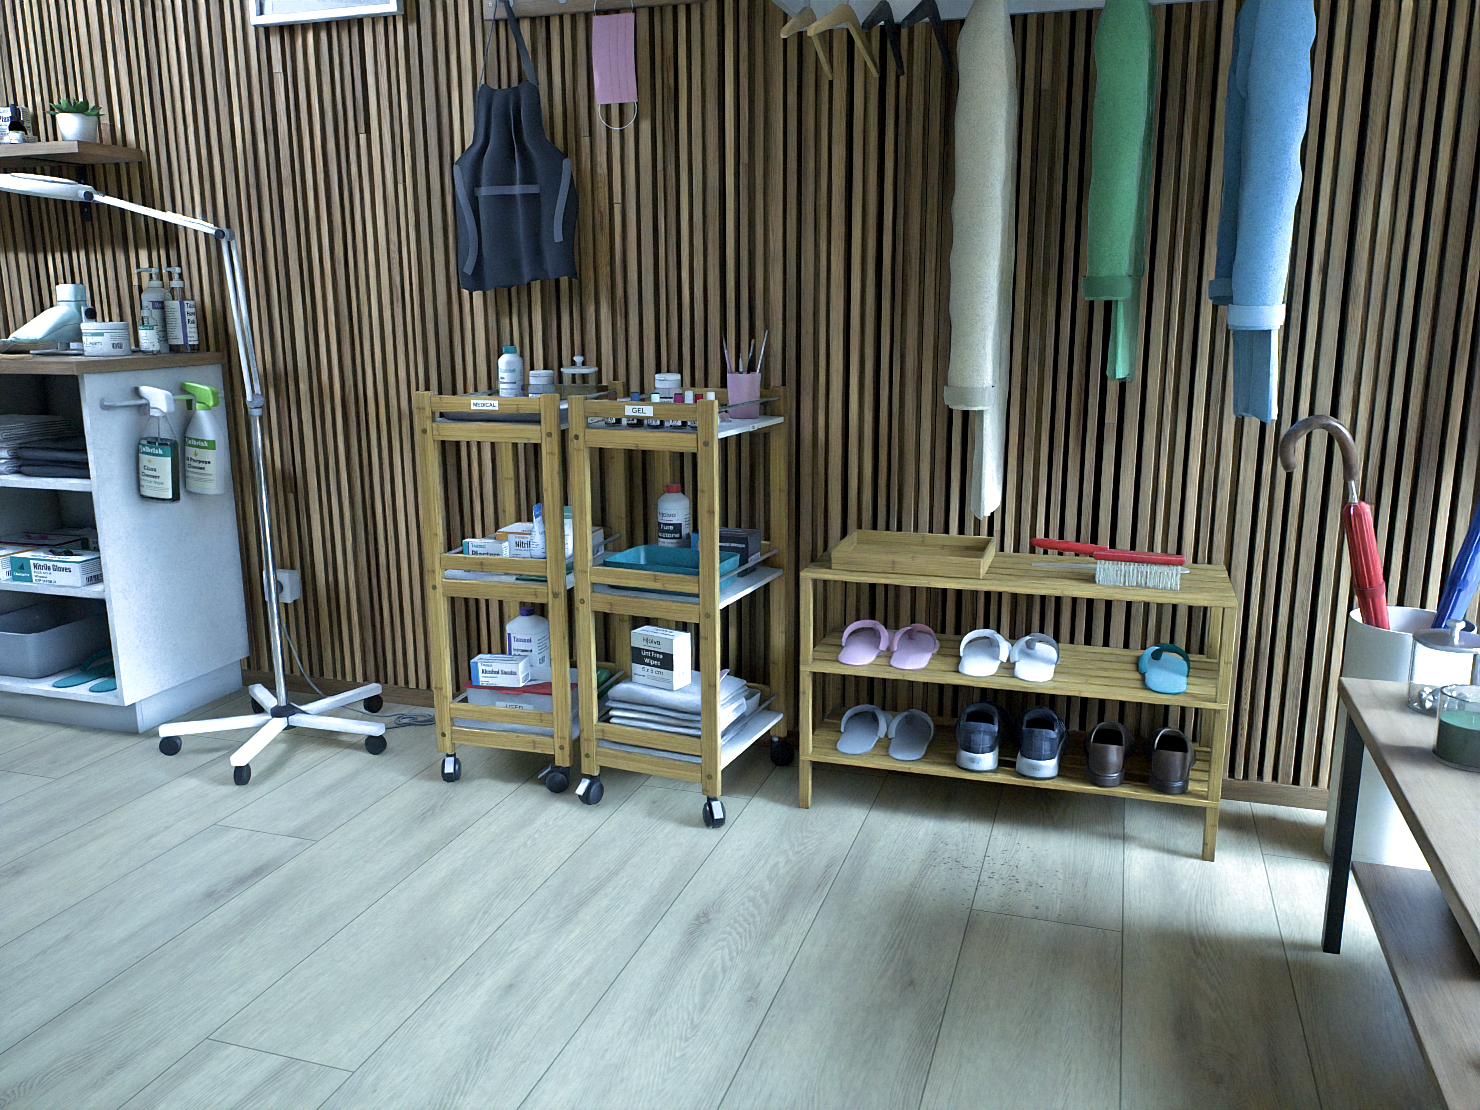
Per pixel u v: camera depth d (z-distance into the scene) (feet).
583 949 6.239
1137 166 6.420
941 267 7.943
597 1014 5.672
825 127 7.986
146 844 7.464
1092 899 6.730
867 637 8.279
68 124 9.314
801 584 7.612
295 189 9.386
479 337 9.108
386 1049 5.413
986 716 8.279
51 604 10.561
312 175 9.275
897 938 6.332
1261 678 7.842
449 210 8.970
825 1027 5.562
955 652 7.976
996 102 6.245
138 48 9.568
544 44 8.473
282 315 9.683
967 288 6.451
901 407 8.257
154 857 7.289
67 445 9.033
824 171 8.049
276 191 9.392
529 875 7.043
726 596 7.603
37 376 10.411
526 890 6.864
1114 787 7.299
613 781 8.407
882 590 8.541
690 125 8.331
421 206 9.032
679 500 8.341
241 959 6.157
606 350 8.816
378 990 5.876
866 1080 5.184
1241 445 7.604
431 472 7.946
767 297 8.401
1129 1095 5.077
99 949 6.257
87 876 7.051
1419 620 7.140
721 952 6.205
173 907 6.687
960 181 6.356
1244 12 6.108
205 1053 5.389
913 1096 5.079
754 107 8.140
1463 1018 4.704
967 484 8.192
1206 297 7.462
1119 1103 5.027
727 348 8.523
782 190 8.162
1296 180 5.848
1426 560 7.478
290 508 9.990
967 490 8.201
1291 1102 5.027
